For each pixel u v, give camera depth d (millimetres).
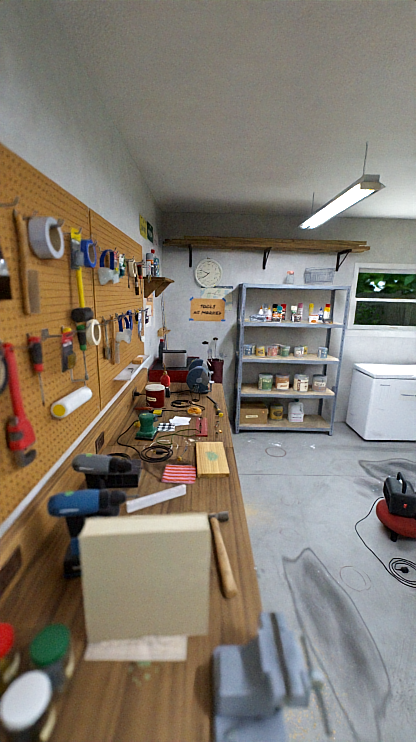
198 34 1161
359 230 3808
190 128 1828
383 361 4188
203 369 2522
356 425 3956
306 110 1619
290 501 2655
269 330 4072
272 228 3789
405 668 1480
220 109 1630
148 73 1376
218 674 611
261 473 3058
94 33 1169
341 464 3262
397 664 1495
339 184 2675
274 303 3994
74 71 1257
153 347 3367
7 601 810
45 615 778
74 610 792
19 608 794
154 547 674
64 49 1167
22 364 901
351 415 4094
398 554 2137
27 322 921
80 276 1219
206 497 1244
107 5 1052
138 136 1939
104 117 1629
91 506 847
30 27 945
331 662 1496
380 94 1475
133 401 2258
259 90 1470
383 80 1379
